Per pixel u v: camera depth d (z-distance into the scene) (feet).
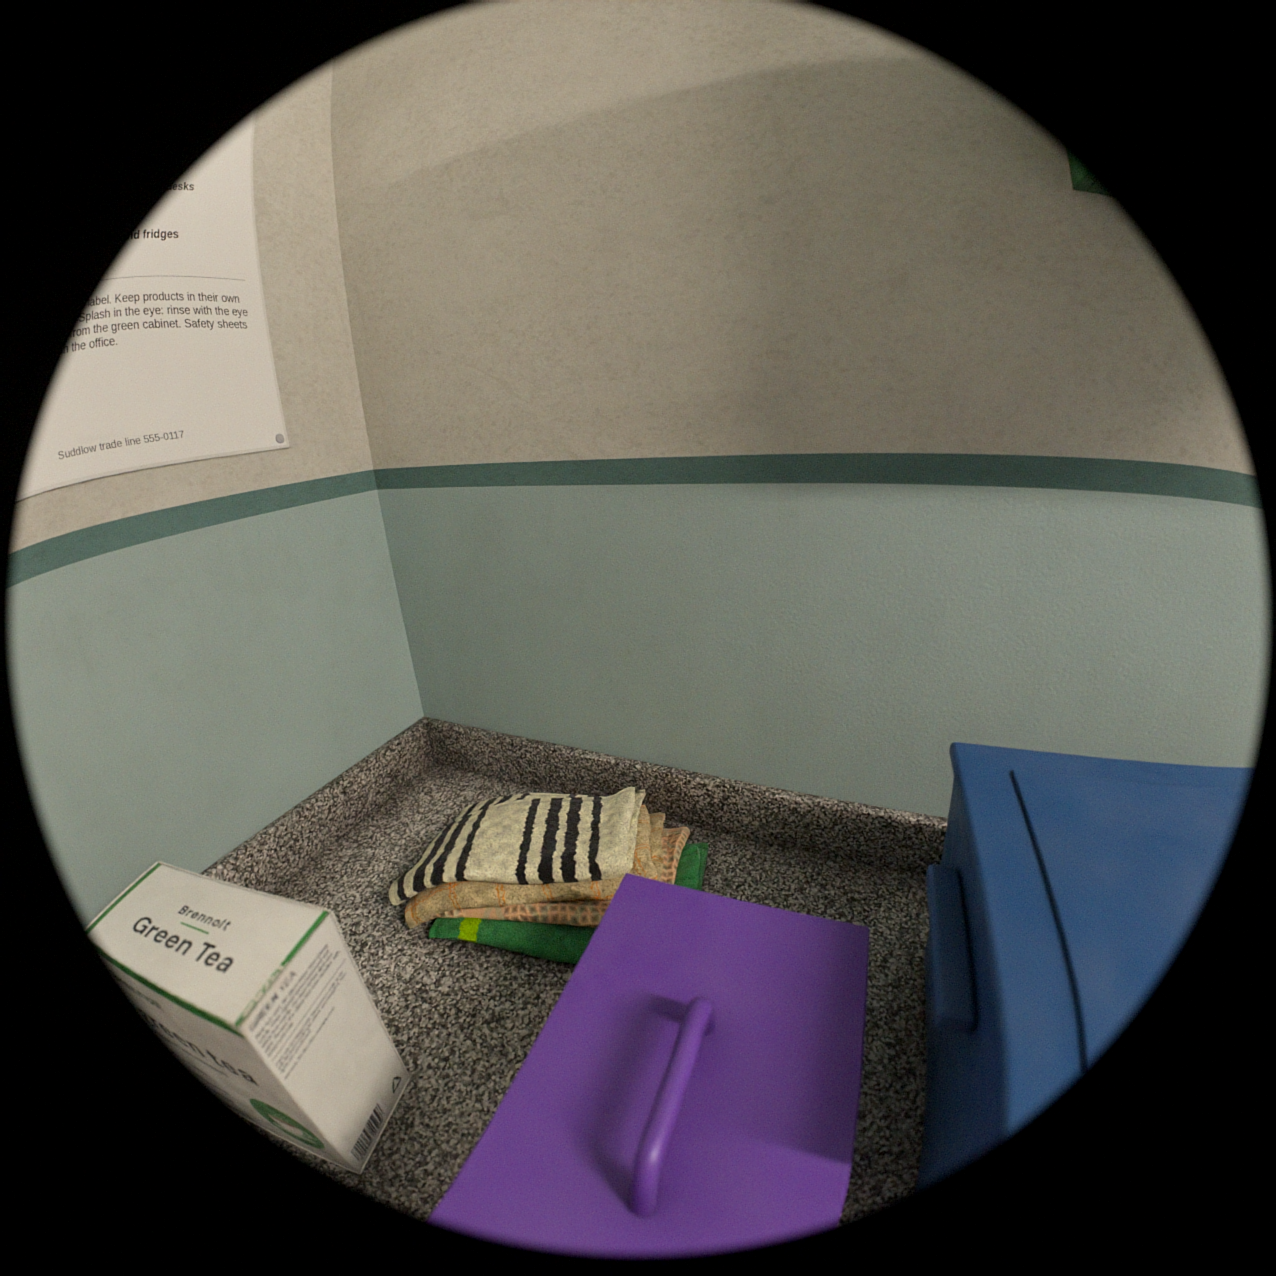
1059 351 1.057
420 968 1.359
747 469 1.413
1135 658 1.185
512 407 1.618
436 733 2.195
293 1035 0.789
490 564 1.851
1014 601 1.263
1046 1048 0.537
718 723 1.708
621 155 1.259
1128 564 1.133
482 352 1.595
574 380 1.514
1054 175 0.930
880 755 1.532
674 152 1.213
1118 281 0.957
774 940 1.010
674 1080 0.686
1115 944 0.639
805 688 1.554
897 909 1.449
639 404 1.466
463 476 1.773
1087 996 0.579
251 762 1.574
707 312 1.320
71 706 1.104
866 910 1.458
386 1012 1.237
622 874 1.424
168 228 1.143
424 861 1.554
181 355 1.267
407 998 1.275
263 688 1.601
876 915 1.439
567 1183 0.640
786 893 1.542
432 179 1.464
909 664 1.416
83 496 1.099
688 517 1.520
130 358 1.145
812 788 1.655
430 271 1.569
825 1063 0.782
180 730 1.370
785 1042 0.822
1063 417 1.097
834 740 1.573
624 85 1.192
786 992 0.906
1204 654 1.111
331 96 1.479
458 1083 1.078
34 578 1.003
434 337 1.641
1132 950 0.621
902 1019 1.152
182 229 1.183
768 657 1.567
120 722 1.221
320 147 1.510
